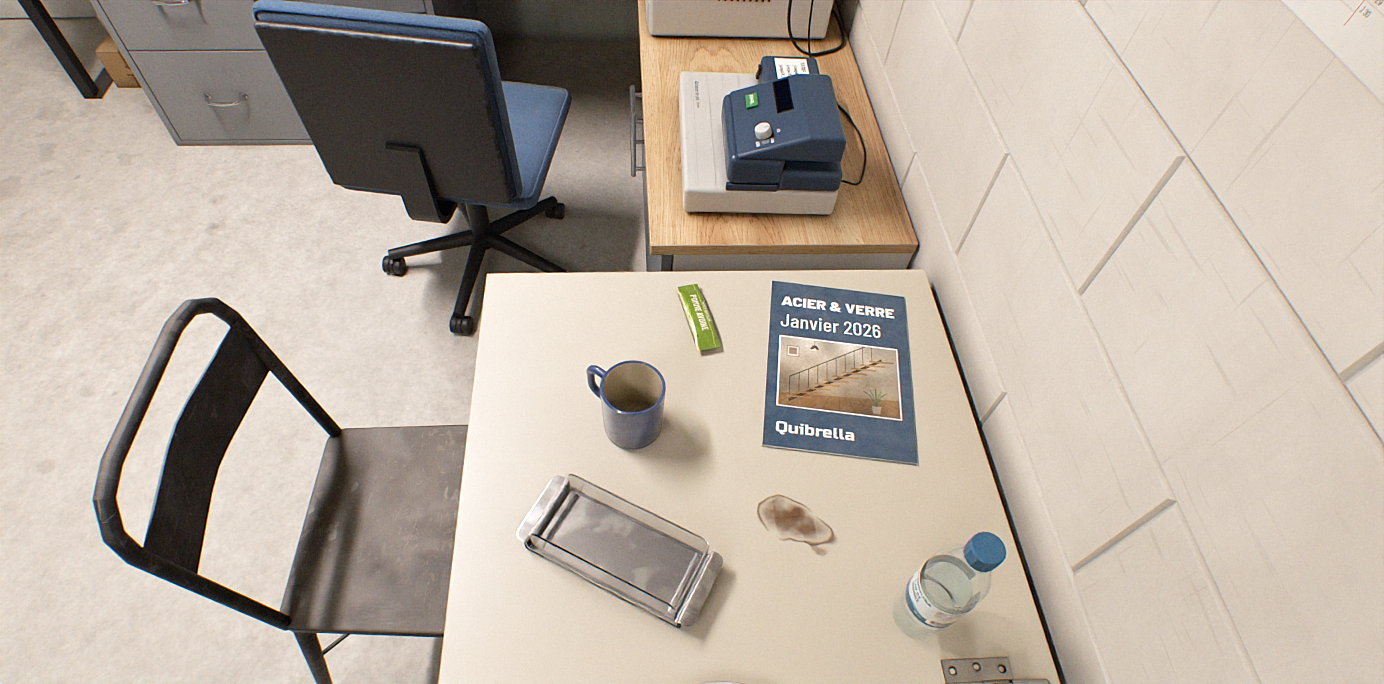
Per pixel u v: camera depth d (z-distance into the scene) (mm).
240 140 2338
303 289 2029
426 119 1395
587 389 1019
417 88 1332
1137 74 712
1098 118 774
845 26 1640
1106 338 771
